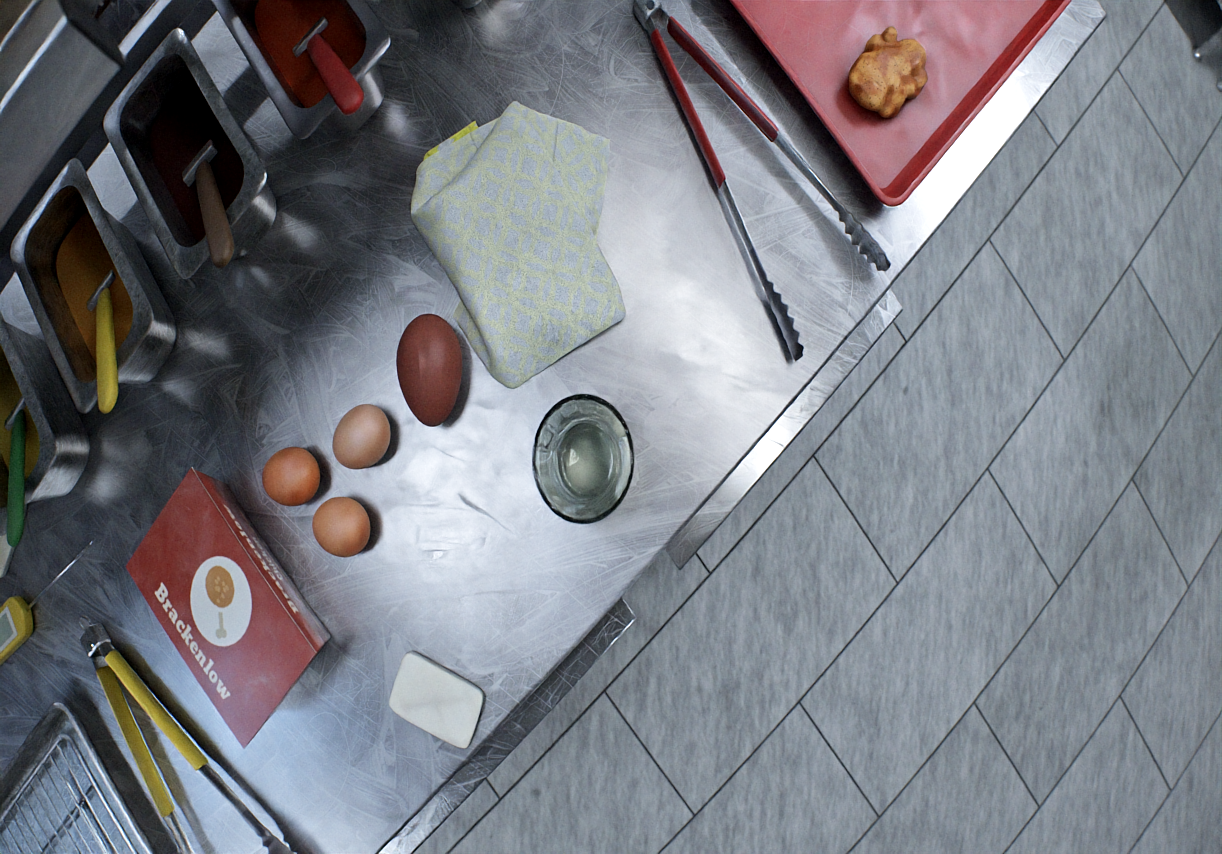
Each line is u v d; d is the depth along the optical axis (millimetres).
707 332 681
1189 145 1626
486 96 695
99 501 669
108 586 664
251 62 596
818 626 1549
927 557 1558
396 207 688
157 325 627
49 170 611
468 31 700
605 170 688
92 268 625
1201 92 1636
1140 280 1602
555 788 1526
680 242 686
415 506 670
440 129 693
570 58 698
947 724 1534
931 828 1518
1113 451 1573
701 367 679
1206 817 1511
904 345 1590
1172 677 1537
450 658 661
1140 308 1596
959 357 1587
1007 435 1576
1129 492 1567
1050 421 1578
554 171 673
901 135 692
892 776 1527
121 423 675
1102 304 1598
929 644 1546
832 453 1573
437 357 623
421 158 691
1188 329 1593
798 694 1540
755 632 1548
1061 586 1553
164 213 594
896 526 1563
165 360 666
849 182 690
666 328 681
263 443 674
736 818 1522
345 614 664
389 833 650
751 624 1550
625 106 695
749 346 680
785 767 1529
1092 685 1537
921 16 700
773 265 685
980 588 1553
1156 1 1653
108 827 646
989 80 688
